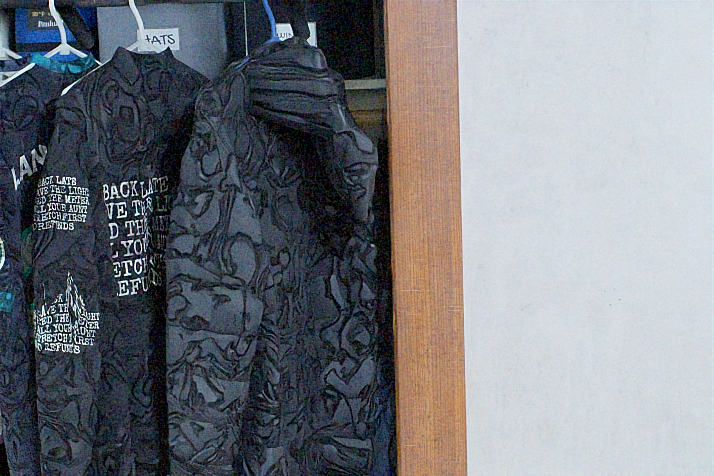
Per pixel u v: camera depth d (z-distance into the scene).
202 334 2.163
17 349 2.200
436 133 2.290
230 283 2.122
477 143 2.304
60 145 2.129
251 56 2.205
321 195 2.455
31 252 2.160
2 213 2.140
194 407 2.187
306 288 2.415
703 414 2.330
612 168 2.284
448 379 2.353
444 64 2.271
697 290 2.299
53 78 2.286
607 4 2.244
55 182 2.135
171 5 2.825
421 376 2.358
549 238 2.314
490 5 2.266
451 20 2.258
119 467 2.246
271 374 2.177
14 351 2.196
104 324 2.193
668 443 2.345
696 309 2.304
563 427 2.362
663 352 2.322
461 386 2.352
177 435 2.215
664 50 2.244
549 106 2.280
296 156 2.329
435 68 2.273
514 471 2.384
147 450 2.315
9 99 2.191
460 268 2.321
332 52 2.798
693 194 2.275
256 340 2.134
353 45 2.789
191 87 2.408
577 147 2.285
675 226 2.287
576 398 2.351
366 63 2.935
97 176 2.153
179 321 2.175
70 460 2.197
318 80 2.114
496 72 2.282
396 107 2.291
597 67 2.261
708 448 2.338
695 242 2.287
